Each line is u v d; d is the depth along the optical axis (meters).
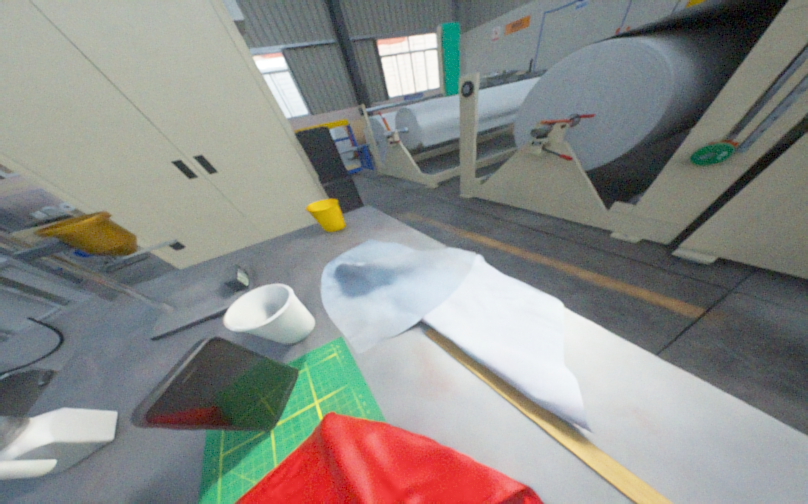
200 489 0.198
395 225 0.567
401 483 0.173
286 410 0.240
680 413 0.185
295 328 0.293
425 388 0.236
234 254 0.595
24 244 0.276
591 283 1.192
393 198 2.827
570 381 0.196
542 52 6.809
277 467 0.199
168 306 0.411
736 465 0.158
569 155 1.420
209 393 0.169
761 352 0.806
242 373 0.198
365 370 0.264
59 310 1.130
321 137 1.252
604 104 1.317
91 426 0.243
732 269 1.110
